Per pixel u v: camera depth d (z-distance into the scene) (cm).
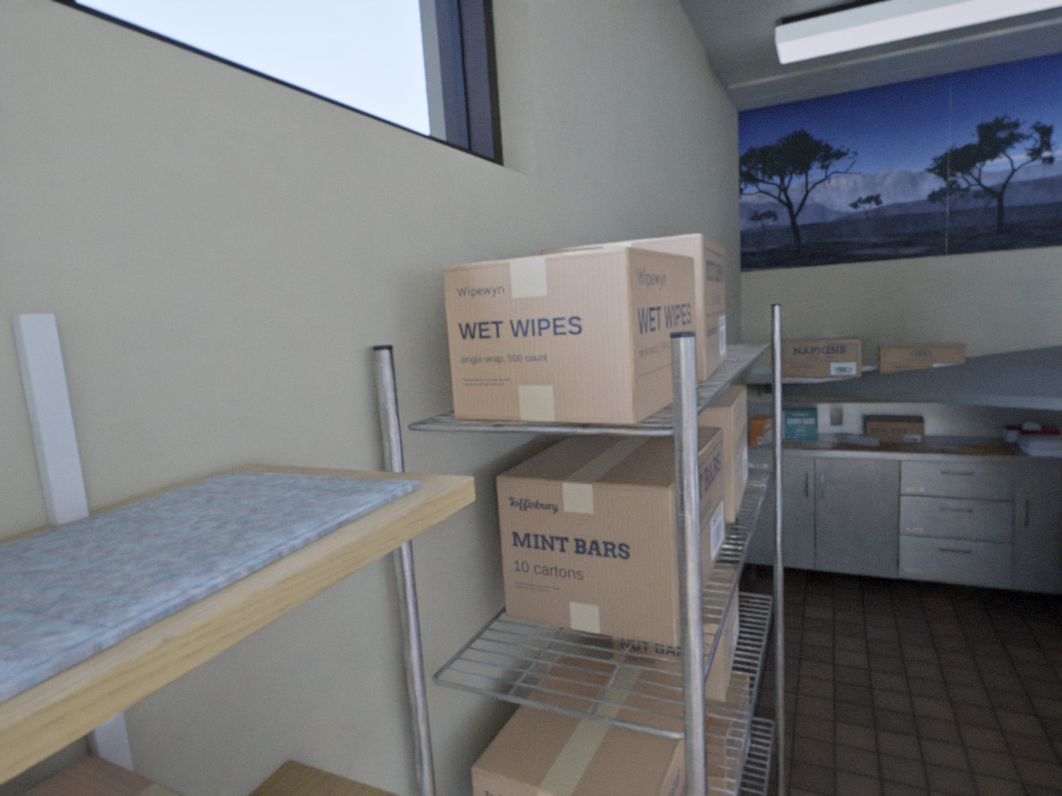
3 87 46.9
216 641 32.1
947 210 374.7
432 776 90.2
